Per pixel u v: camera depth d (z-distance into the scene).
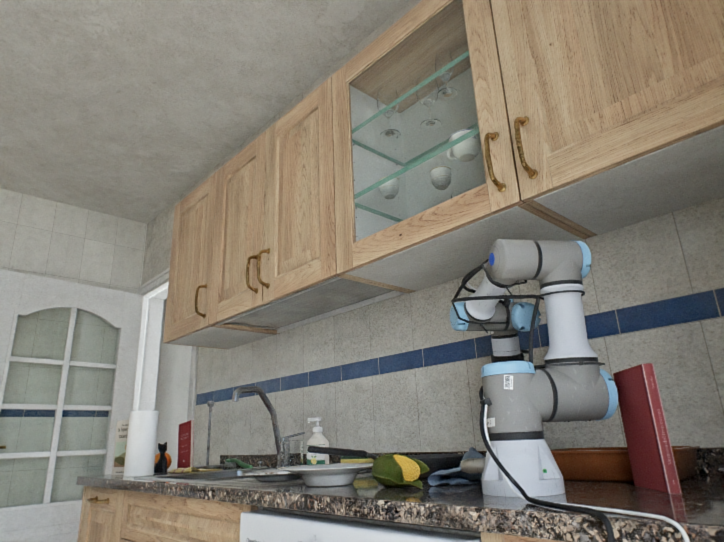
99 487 1.852
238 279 1.907
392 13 2.042
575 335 0.879
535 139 1.053
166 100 2.497
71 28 2.050
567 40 1.041
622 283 1.191
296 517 0.976
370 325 1.806
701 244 1.085
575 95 1.005
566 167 0.989
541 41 1.093
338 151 1.574
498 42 1.176
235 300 1.892
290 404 2.074
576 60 1.017
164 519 1.419
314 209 1.621
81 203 3.498
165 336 2.326
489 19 1.210
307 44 2.183
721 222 1.065
